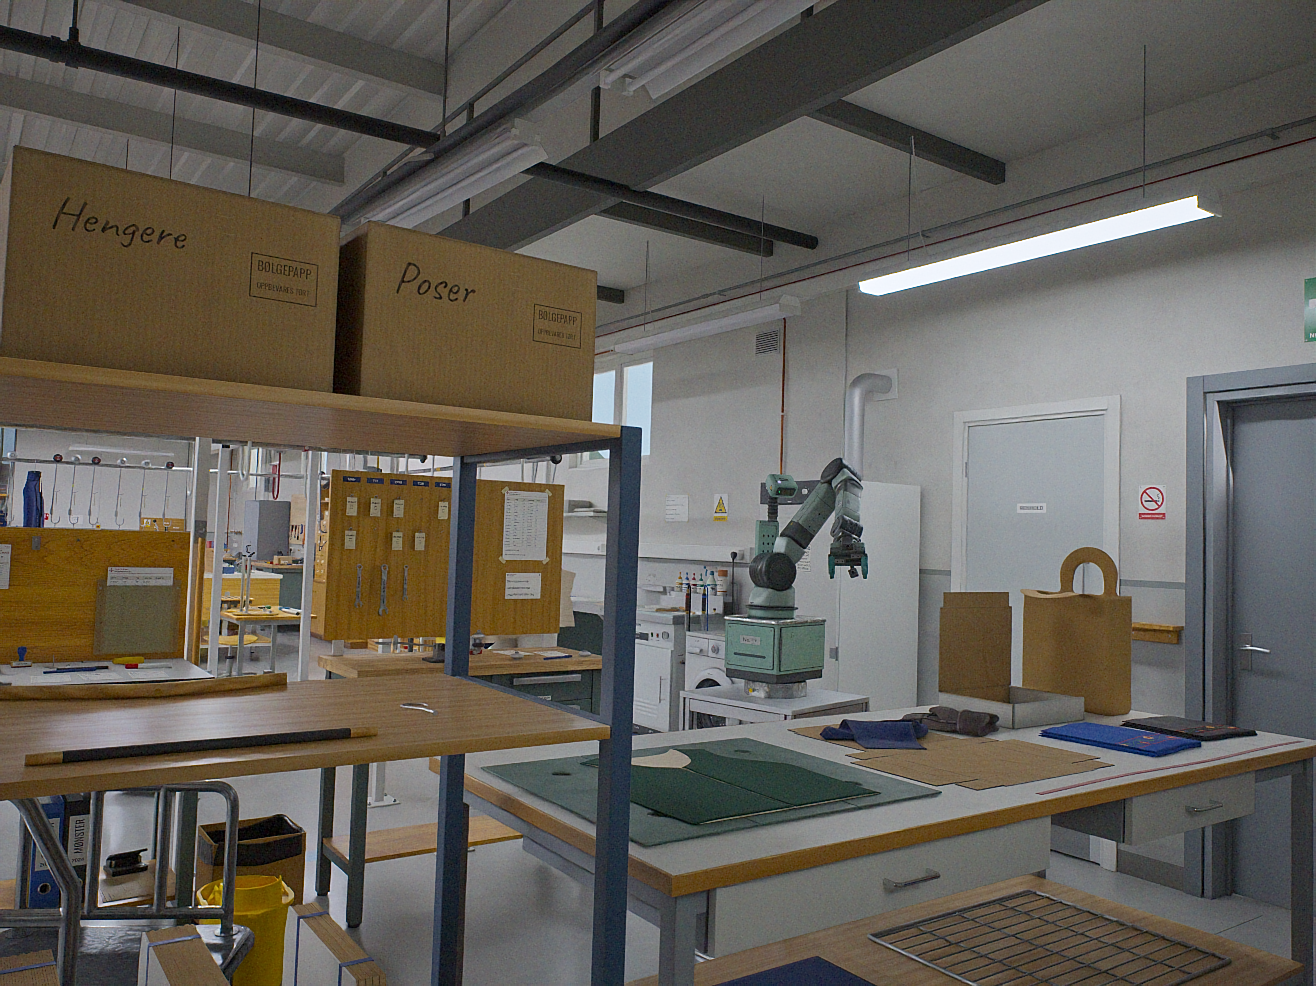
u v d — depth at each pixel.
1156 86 4.216
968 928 2.818
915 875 1.787
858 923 2.859
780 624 2.982
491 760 2.171
